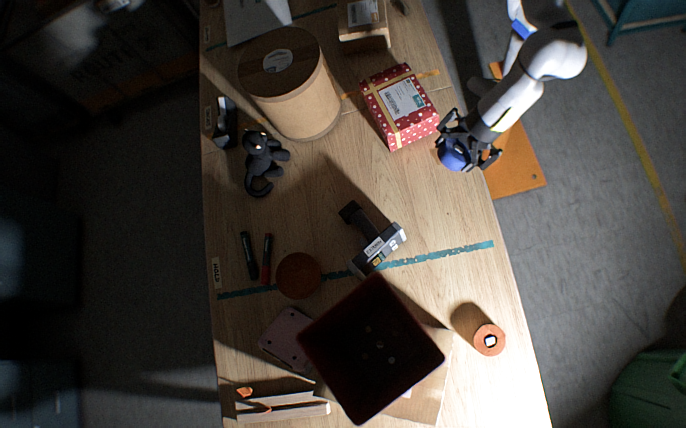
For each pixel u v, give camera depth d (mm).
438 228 964
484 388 835
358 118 1103
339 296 971
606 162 1727
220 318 1023
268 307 1003
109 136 2491
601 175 1716
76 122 2376
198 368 1885
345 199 1041
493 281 899
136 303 2071
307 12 1269
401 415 734
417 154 1033
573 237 1671
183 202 2187
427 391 736
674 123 1694
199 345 1919
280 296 1004
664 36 1829
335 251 1006
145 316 2035
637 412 1179
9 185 2073
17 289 1706
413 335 750
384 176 1035
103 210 2316
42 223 1954
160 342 1971
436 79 1085
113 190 2342
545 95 1891
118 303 2098
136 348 1993
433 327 771
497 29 2064
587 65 1885
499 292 888
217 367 986
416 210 990
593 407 1451
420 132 1005
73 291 2069
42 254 1911
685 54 1773
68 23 1662
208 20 1371
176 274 2064
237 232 1085
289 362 860
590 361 1508
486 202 956
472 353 863
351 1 1125
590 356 1514
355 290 662
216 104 1237
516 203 1775
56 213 2069
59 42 1750
